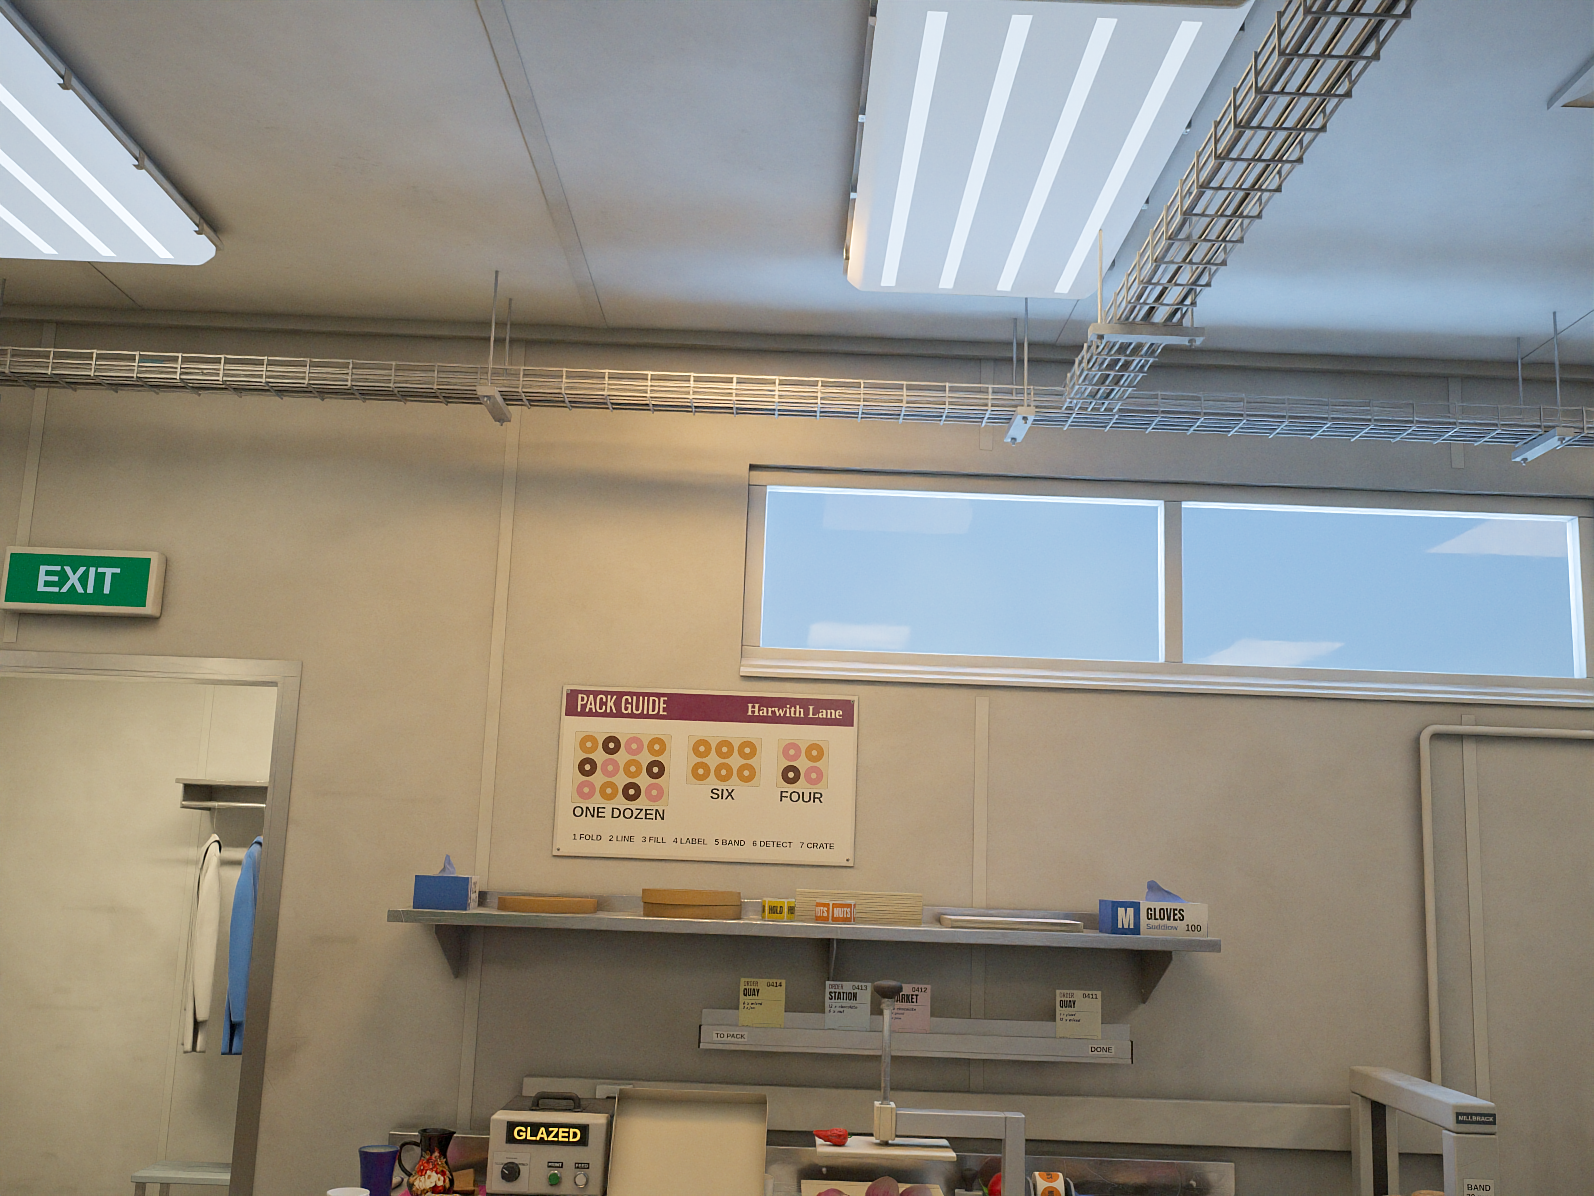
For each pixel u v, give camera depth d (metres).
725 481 3.924
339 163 3.071
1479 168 2.913
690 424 3.949
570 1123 3.157
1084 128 2.634
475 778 3.784
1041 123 2.622
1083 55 2.400
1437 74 2.583
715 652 3.846
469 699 3.818
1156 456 3.948
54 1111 6.038
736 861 3.750
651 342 3.958
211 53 2.663
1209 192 3.057
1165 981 3.717
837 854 3.755
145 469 3.913
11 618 3.840
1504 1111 3.672
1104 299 3.643
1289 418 3.592
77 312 3.953
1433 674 3.886
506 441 3.934
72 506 3.894
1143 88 2.494
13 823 6.232
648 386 3.584
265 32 2.587
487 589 3.868
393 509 3.901
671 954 3.715
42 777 6.266
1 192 3.060
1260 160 2.299
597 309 3.825
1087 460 3.944
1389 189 3.014
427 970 3.702
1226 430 3.962
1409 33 2.462
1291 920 3.745
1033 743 3.815
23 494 3.896
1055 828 3.778
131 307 3.935
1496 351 3.895
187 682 3.904
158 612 3.830
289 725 3.798
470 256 3.524
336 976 3.697
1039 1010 3.701
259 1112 3.637
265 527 3.890
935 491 3.957
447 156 3.023
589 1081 3.623
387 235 3.421
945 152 2.741
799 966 3.713
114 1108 6.042
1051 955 3.725
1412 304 3.603
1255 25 2.456
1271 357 3.967
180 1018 6.105
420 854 3.750
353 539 3.887
